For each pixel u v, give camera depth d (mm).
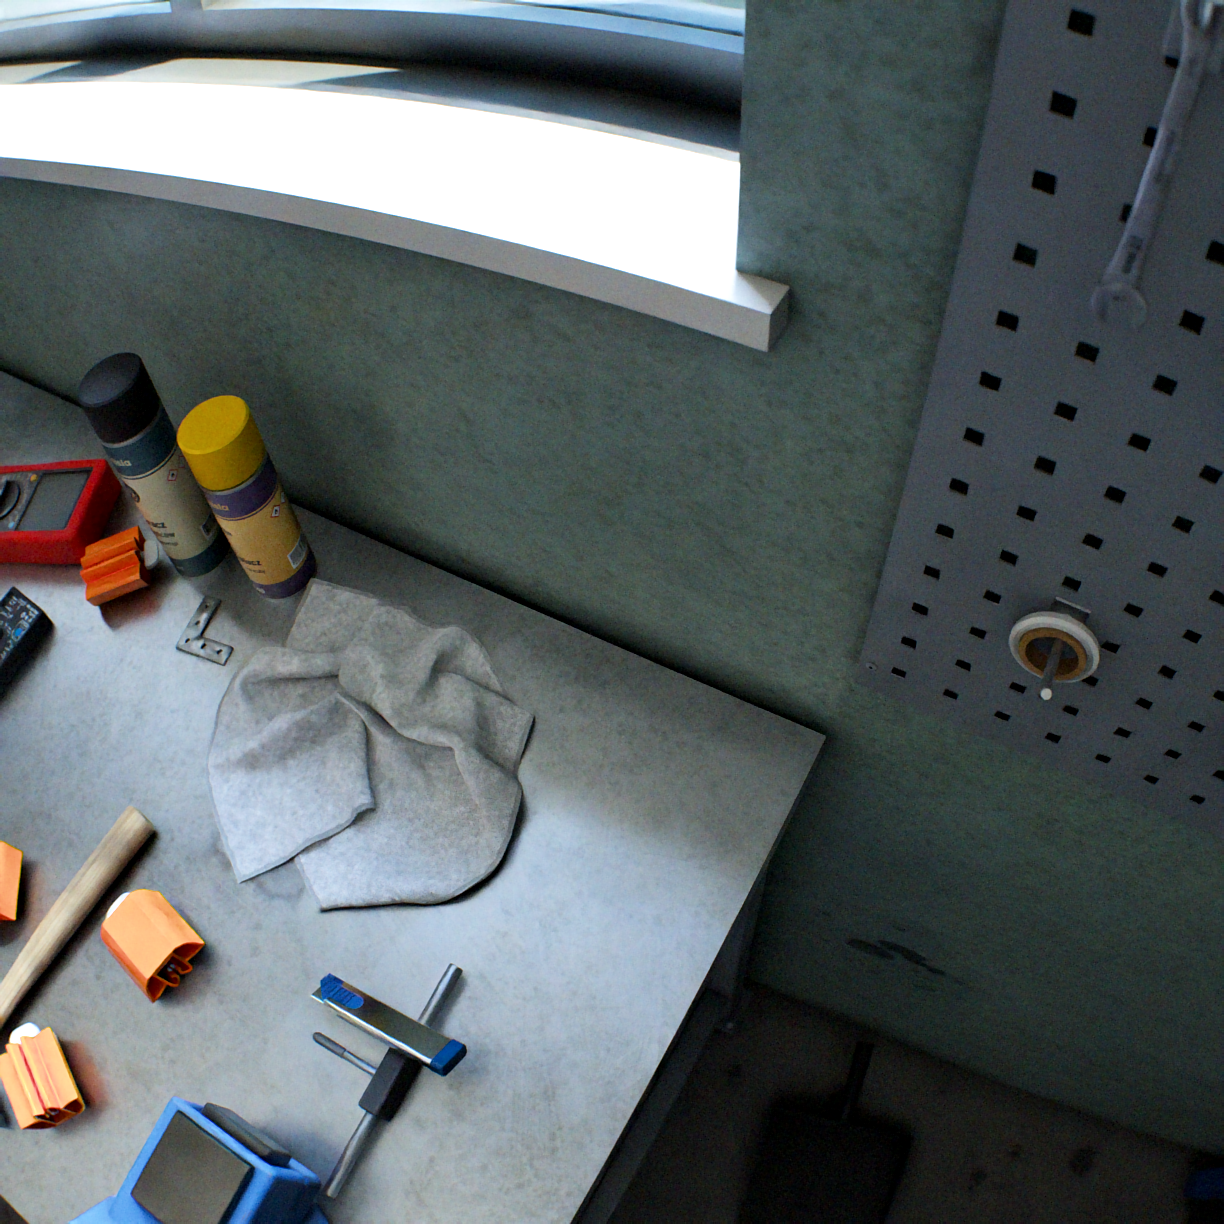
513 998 682
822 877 1071
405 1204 595
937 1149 1409
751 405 560
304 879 720
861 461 555
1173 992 917
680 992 688
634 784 775
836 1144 1416
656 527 698
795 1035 1517
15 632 812
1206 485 429
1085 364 414
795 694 790
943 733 736
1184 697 552
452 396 682
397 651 820
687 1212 1359
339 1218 585
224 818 745
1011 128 340
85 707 798
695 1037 1338
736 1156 1409
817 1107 1452
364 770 758
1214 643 506
